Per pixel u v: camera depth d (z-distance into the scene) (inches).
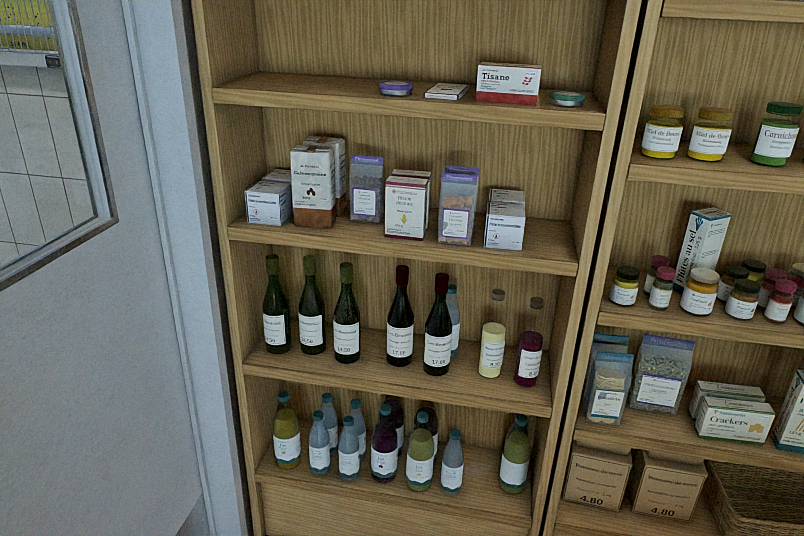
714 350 65.71
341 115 61.80
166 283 58.44
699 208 59.26
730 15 42.43
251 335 66.93
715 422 59.03
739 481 71.42
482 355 63.37
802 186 46.56
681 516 67.57
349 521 74.99
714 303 56.68
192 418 66.24
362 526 74.95
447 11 55.58
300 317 65.25
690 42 53.04
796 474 70.80
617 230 61.77
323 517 75.55
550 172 60.41
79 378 47.28
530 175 60.92
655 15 43.42
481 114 48.66
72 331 45.89
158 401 59.35
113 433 52.53
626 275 54.15
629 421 62.12
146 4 47.54
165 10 47.47
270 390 74.97
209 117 53.31
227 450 68.31
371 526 74.65
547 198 61.65
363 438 73.40
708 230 54.28
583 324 55.84
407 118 60.67
